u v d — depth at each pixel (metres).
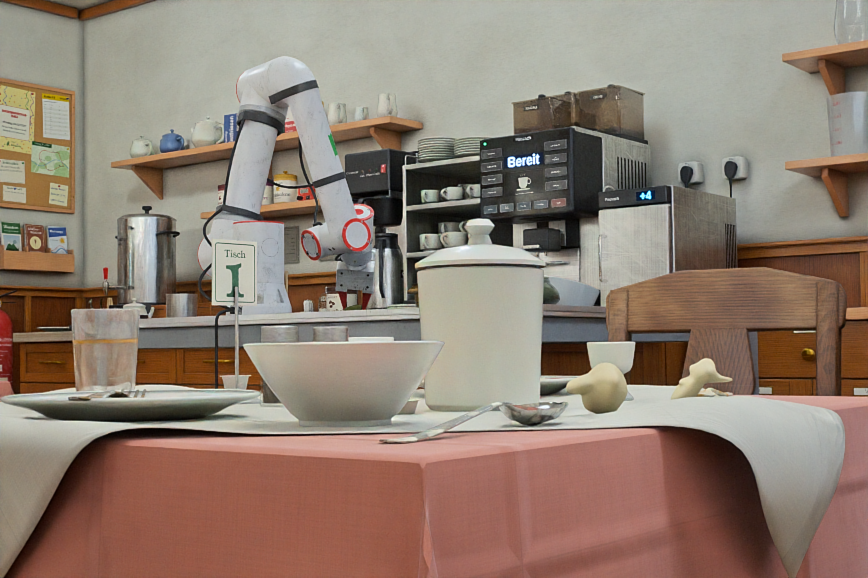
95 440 0.816
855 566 1.104
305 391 0.854
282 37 5.208
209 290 5.433
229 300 1.307
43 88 5.857
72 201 5.961
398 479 0.651
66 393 1.087
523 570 0.703
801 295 1.875
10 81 5.718
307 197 4.887
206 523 0.738
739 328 1.914
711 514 0.895
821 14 3.763
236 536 0.722
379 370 0.847
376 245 4.312
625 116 4.040
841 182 3.648
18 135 5.745
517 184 3.720
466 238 4.106
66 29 5.991
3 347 5.435
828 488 0.971
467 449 0.687
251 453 0.722
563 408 0.861
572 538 0.746
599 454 0.781
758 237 3.867
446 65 4.658
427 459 0.648
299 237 5.109
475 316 1.069
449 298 1.076
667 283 1.987
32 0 5.806
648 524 0.821
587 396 0.971
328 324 2.568
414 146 4.742
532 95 4.412
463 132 4.598
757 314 1.904
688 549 0.863
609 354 1.245
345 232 2.903
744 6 3.920
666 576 0.834
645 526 0.817
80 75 6.045
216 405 0.974
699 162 4.000
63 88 5.964
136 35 5.815
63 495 0.828
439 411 1.081
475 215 4.339
